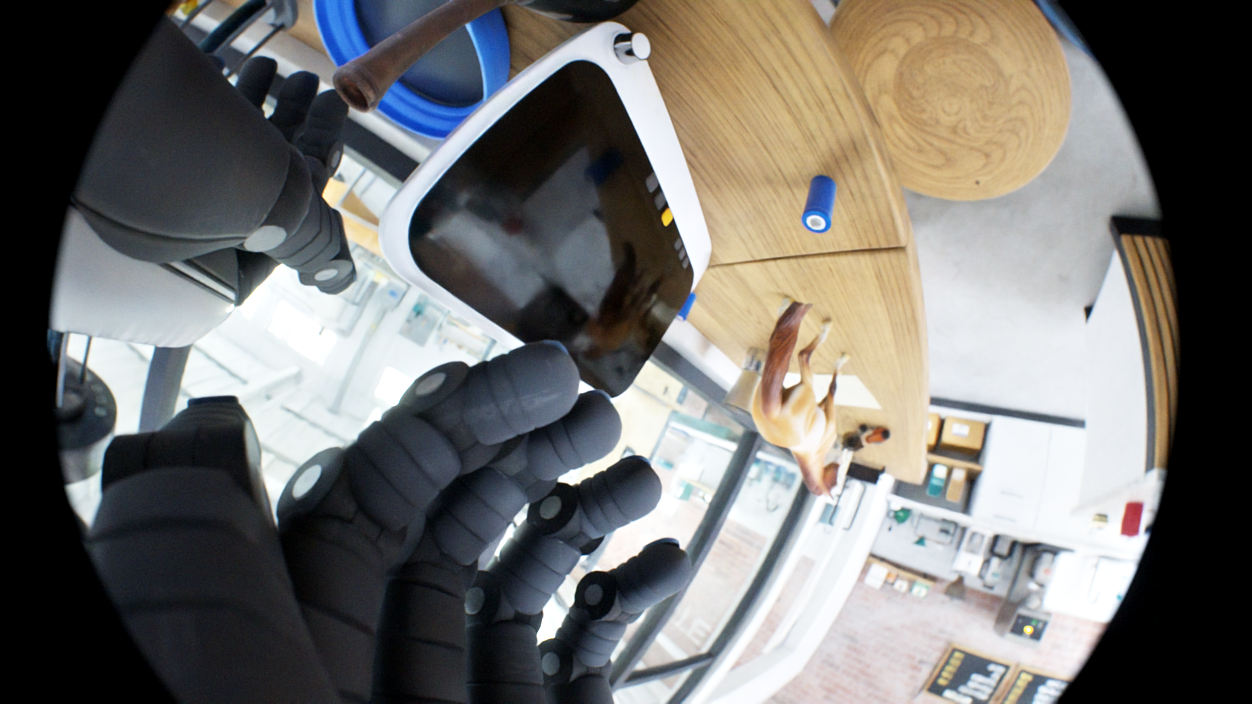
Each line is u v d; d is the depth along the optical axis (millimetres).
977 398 1480
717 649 753
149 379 116
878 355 270
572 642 77
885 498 1815
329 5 92
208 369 2624
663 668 629
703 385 534
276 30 94
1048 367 802
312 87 79
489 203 111
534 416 69
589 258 163
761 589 802
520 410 68
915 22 128
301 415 3862
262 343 4316
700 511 3599
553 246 143
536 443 85
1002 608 784
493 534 77
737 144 160
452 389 64
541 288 148
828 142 126
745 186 188
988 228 676
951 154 226
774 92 118
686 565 85
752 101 129
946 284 1039
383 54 51
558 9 91
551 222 136
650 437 2190
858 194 143
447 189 96
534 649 67
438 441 61
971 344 1187
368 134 242
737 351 460
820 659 1712
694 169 196
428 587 56
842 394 397
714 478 3708
